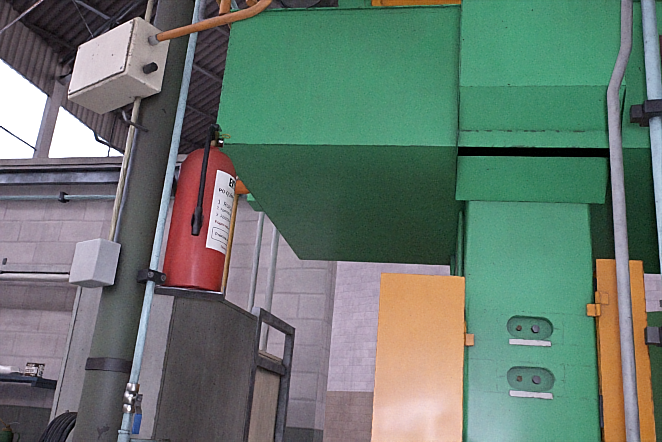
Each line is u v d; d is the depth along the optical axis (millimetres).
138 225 1749
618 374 1906
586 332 1959
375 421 1814
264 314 3080
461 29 1998
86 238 4216
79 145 14036
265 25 2239
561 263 2035
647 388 1883
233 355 2726
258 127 2116
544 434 1886
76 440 1588
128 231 1741
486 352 1982
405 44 2136
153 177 1800
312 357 3624
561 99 1911
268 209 2701
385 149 2058
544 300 2006
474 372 1968
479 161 2059
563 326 1974
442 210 2545
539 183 2069
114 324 1664
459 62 2053
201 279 1712
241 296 3839
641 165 2022
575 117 1935
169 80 1892
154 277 1675
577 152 1971
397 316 1900
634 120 1286
